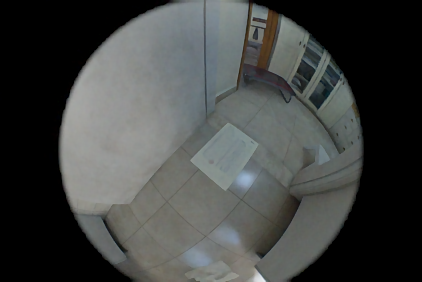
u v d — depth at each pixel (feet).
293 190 1.585
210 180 1.904
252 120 2.565
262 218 1.533
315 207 0.780
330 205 0.426
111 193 0.910
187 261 1.047
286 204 1.609
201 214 1.614
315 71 1.365
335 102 1.262
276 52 2.312
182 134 1.949
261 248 1.168
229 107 2.747
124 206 1.479
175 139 1.853
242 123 2.502
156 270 0.670
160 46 0.458
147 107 0.926
